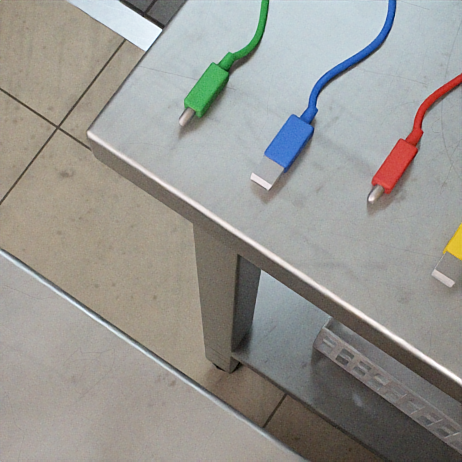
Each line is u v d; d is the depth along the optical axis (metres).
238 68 0.582
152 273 1.474
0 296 0.553
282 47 0.585
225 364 1.349
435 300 0.554
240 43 0.585
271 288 1.237
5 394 0.542
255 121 0.575
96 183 1.502
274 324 1.228
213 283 0.911
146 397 0.542
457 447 1.185
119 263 1.476
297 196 0.566
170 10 1.561
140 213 1.492
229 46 0.585
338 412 1.206
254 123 0.575
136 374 0.544
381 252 0.560
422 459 1.195
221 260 0.808
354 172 0.569
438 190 0.567
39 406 0.540
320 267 0.558
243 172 0.569
